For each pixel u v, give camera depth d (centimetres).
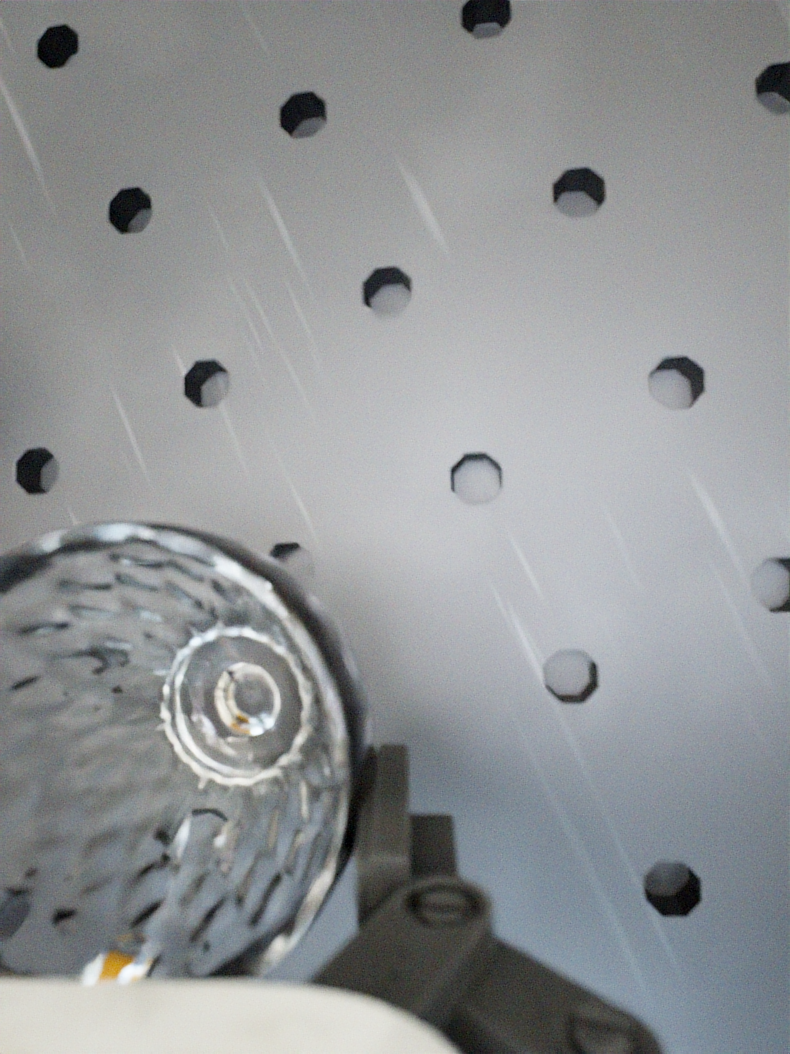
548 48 18.4
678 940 17.0
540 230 18.2
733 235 17.6
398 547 18.4
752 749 16.9
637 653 17.4
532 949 17.4
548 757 17.6
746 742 17.0
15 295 20.3
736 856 16.9
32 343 20.1
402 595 18.3
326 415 18.8
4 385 20.2
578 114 18.3
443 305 18.5
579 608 17.7
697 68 17.9
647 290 17.8
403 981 7.8
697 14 18.0
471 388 18.3
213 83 19.7
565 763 17.5
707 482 17.4
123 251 19.9
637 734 17.3
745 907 16.8
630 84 18.1
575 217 18.1
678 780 17.1
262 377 19.1
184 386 19.5
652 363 17.7
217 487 19.1
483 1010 8.1
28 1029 6.2
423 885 9.5
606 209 18.0
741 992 16.7
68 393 19.9
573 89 18.3
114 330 19.8
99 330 19.8
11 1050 5.9
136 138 20.0
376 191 18.9
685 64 17.9
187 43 19.9
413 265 18.7
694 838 17.0
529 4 18.6
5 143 20.5
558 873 17.4
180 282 19.6
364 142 19.0
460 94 18.7
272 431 19.0
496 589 18.0
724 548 17.3
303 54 19.4
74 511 19.7
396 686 18.2
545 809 17.5
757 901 16.8
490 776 17.8
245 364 19.2
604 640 17.5
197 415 19.3
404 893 9.3
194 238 19.6
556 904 17.4
